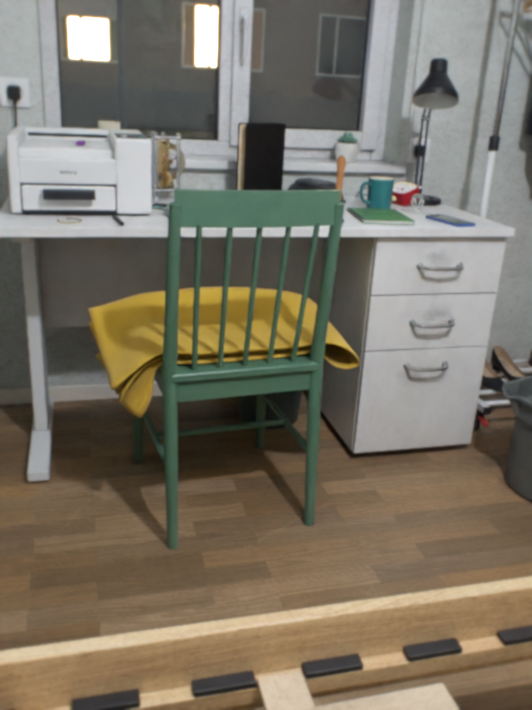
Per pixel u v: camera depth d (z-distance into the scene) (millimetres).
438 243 1990
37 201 1793
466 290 2069
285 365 1698
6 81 2091
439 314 2075
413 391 2151
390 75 2501
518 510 1980
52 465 2080
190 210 1442
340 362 1843
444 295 2056
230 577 1647
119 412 2434
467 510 1967
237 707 1050
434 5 2334
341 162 1882
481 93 2485
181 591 1593
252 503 1945
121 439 2252
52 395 2475
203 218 1454
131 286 2240
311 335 1786
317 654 1052
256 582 1635
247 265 2312
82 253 2164
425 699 978
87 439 2241
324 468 2145
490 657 1114
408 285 2014
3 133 2148
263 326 1842
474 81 2463
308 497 1832
